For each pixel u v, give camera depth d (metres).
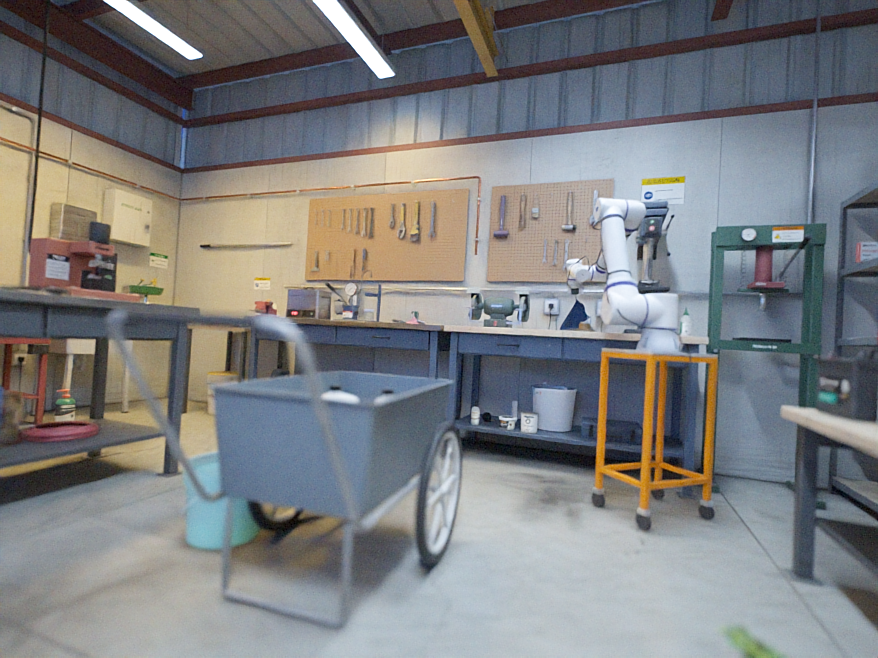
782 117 2.980
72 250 2.308
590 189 3.371
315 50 4.234
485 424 3.151
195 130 4.969
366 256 4.032
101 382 2.632
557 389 3.308
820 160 2.898
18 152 3.570
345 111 4.298
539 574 1.584
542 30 3.641
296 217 4.351
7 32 3.483
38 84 3.729
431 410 1.708
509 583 1.514
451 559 1.655
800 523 1.661
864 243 2.515
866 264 2.485
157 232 4.683
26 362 3.645
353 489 1.220
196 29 4.057
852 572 1.734
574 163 3.443
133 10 3.138
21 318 1.755
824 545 1.971
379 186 4.039
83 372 4.087
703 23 3.230
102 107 4.197
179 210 4.910
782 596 1.530
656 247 3.091
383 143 4.123
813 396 2.596
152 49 4.393
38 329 1.808
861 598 1.547
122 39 4.280
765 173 3.002
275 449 1.286
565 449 3.389
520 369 3.531
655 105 3.322
